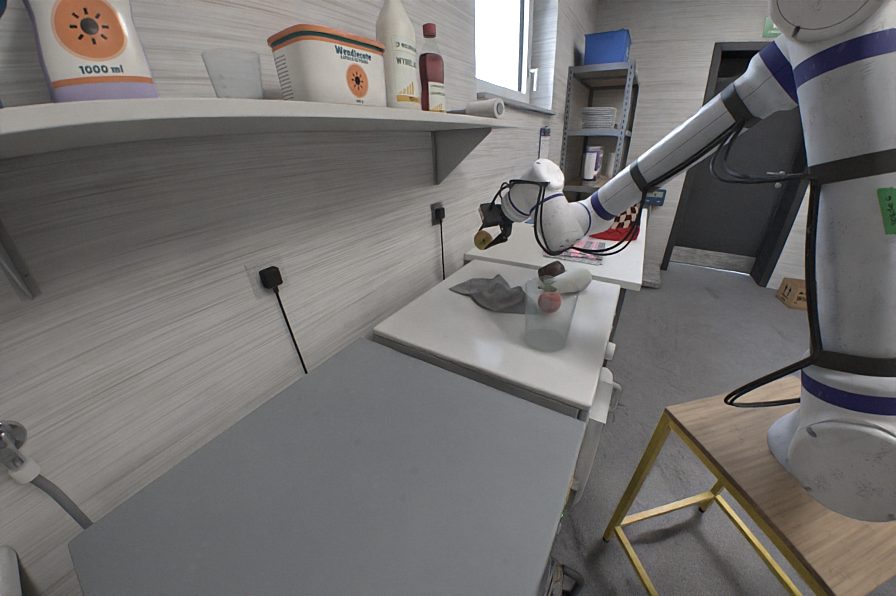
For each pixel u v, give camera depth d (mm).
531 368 643
